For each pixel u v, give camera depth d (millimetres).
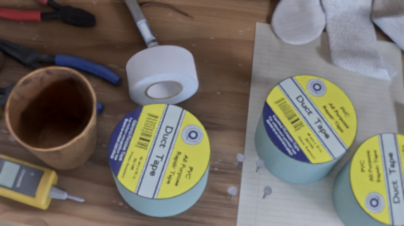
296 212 596
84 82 562
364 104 662
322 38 706
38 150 520
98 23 705
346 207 563
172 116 570
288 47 697
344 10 723
